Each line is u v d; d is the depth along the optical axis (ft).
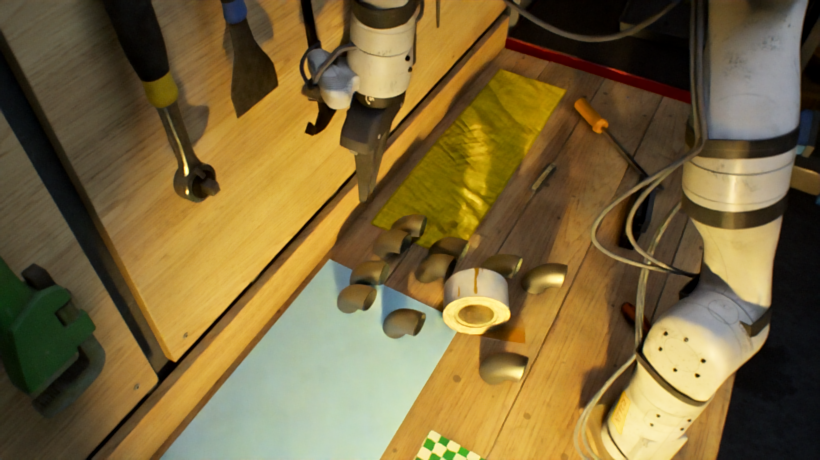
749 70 1.714
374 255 3.780
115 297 2.461
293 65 2.699
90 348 1.989
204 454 2.929
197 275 2.675
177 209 2.391
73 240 1.999
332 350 3.317
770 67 1.699
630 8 5.803
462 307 3.239
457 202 4.092
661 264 2.296
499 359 3.103
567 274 3.701
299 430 3.014
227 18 2.023
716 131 1.767
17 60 1.608
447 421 3.067
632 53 5.343
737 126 1.731
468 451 2.964
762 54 1.699
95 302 2.195
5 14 1.534
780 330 6.957
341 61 2.235
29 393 1.820
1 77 1.715
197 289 2.715
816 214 8.193
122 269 2.295
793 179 3.976
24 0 1.562
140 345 2.719
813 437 6.116
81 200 2.125
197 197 2.149
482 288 3.178
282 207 3.087
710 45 1.789
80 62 1.771
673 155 4.446
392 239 3.603
